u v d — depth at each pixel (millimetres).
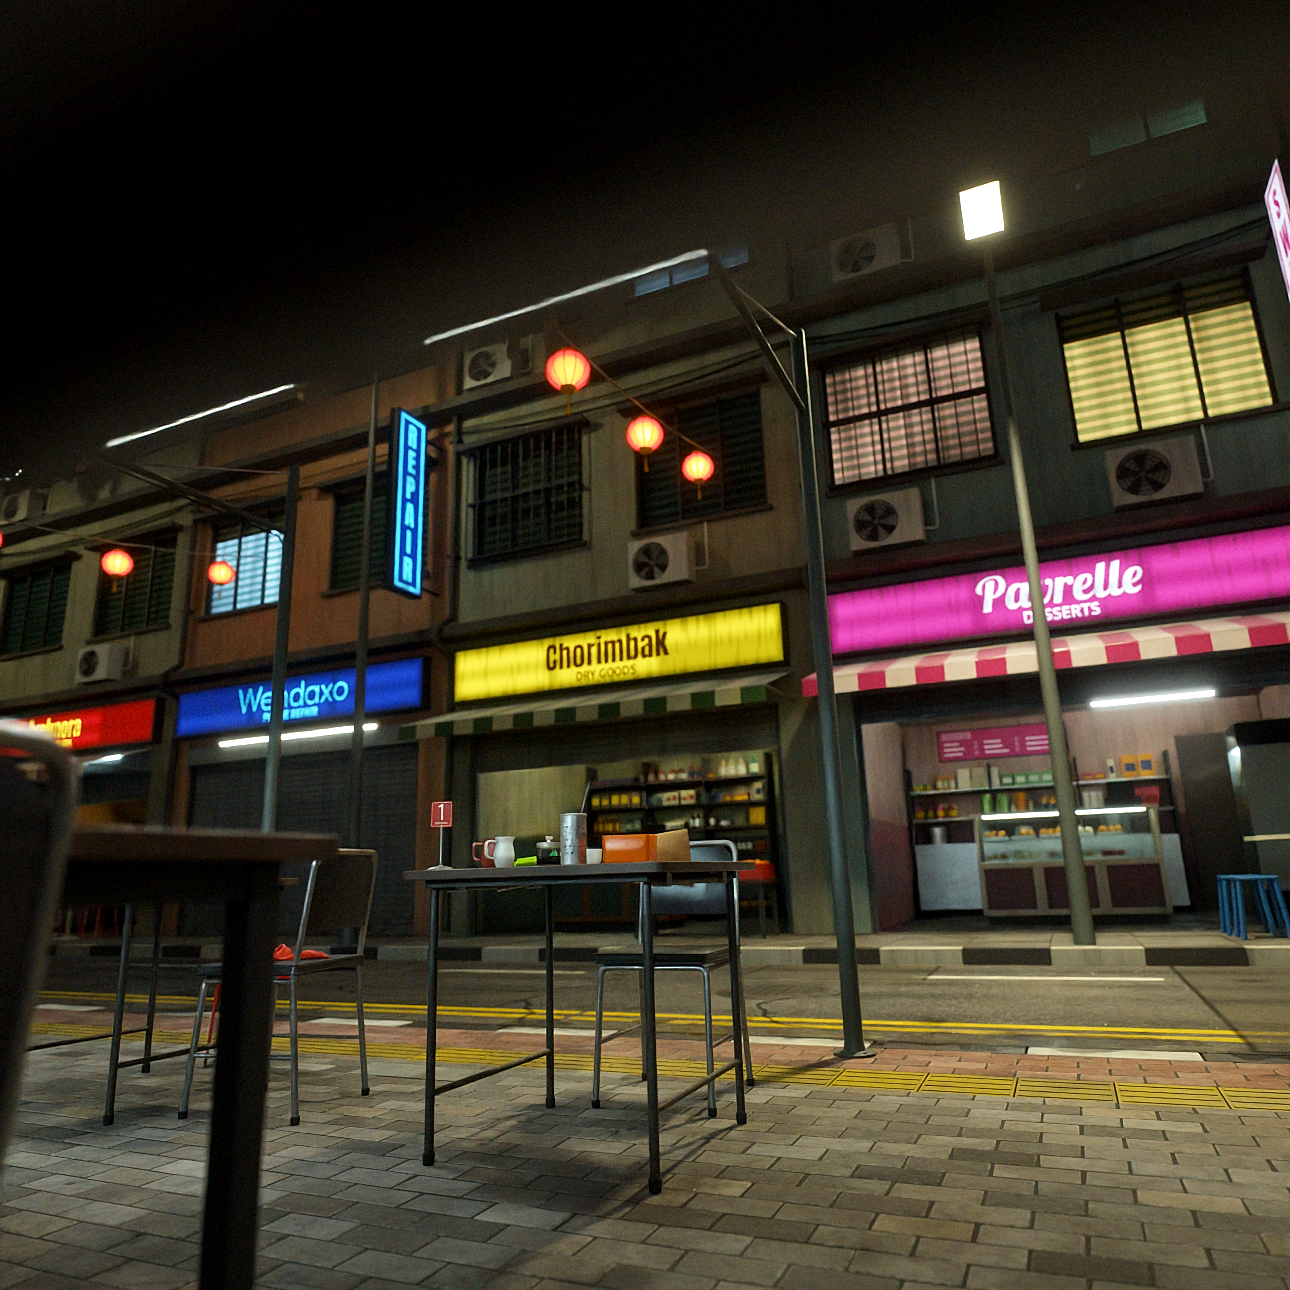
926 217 91
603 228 91
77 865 804
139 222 121
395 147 103
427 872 2478
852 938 3674
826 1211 1947
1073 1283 1564
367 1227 1933
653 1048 2168
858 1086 3068
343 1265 1742
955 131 81
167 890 882
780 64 83
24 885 688
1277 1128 2410
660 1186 2096
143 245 120
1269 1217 1816
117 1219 2013
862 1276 1626
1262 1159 2166
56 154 120
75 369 120
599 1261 1724
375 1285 1651
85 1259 1796
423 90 103
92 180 124
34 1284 1684
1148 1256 1661
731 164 84
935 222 92
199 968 3007
